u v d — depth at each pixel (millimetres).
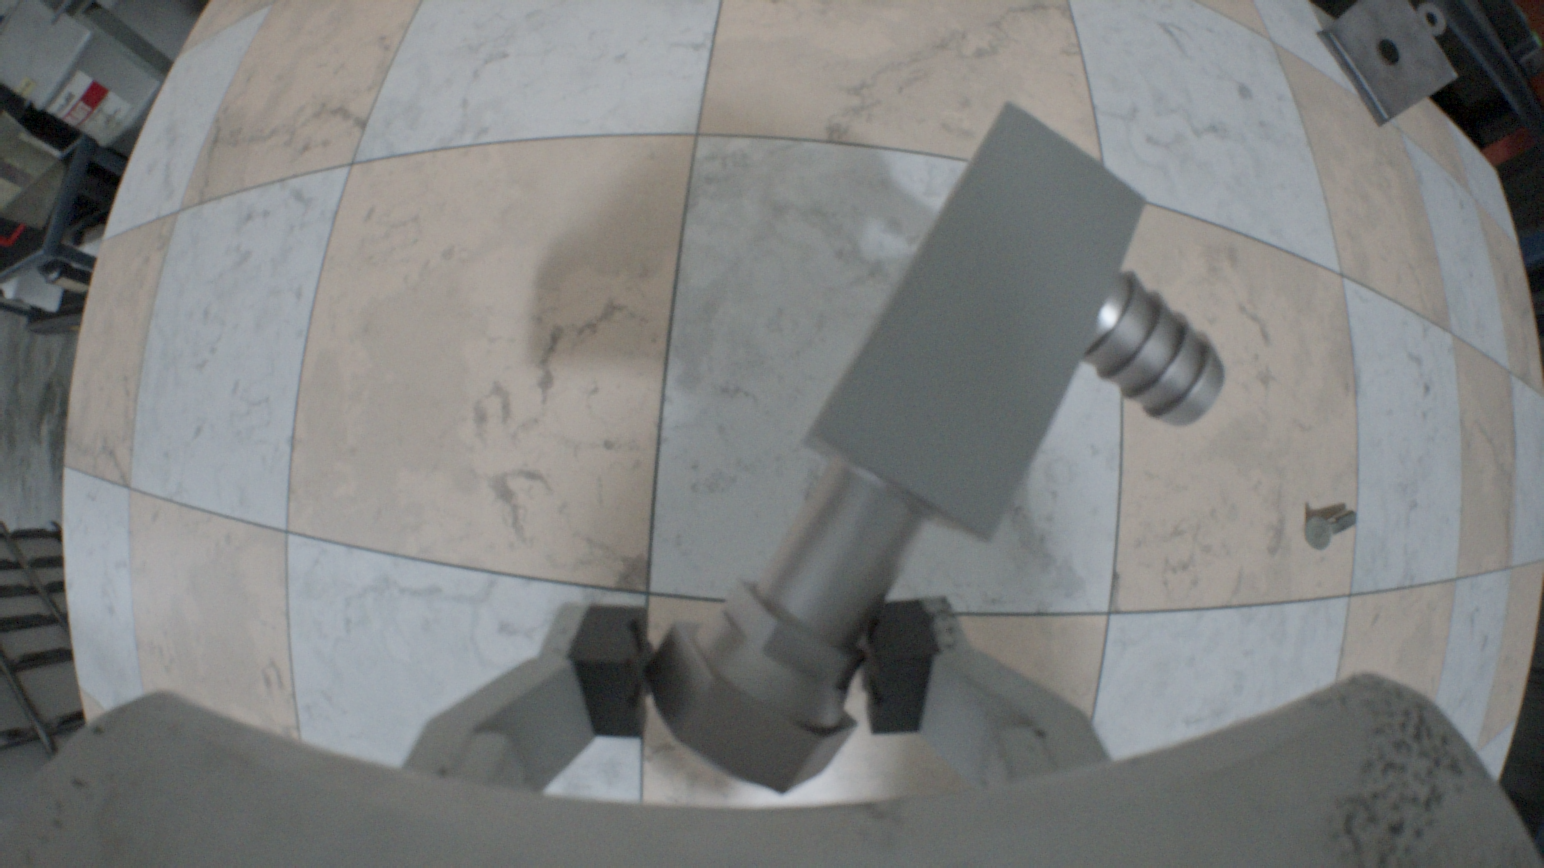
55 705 308
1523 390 264
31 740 214
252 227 260
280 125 265
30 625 369
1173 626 248
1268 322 260
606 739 243
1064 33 271
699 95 264
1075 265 78
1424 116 284
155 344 254
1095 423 255
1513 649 243
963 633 84
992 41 269
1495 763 232
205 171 264
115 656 237
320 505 249
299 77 268
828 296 257
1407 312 264
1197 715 245
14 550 442
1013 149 79
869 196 261
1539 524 254
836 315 257
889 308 77
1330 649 247
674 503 251
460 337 255
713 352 255
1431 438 257
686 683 78
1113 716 245
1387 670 245
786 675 77
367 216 260
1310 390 257
